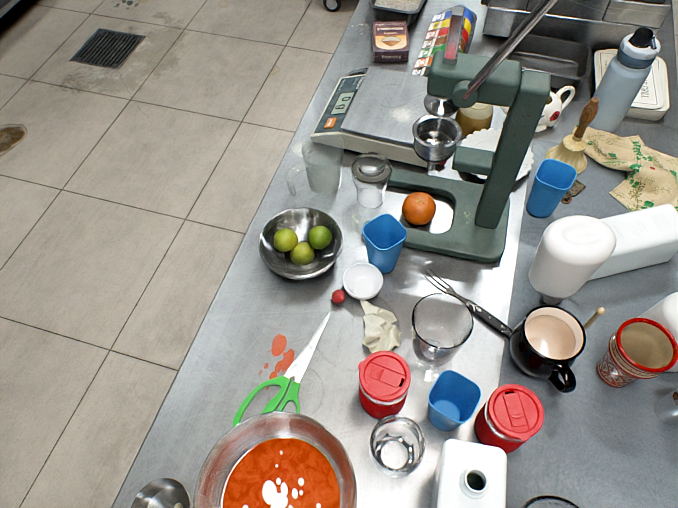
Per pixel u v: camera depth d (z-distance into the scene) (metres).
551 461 0.732
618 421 0.759
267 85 2.540
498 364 0.816
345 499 0.680
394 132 1.007
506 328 0.835
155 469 0.747
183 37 2.777
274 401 0.785
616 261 0.838
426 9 1.345
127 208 2.144
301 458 0.720
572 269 0.709
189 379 0.819
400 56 1.218
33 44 2.787
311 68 2.600
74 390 1.725
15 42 2.802
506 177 0.812
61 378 1.750
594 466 0.727
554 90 1.159
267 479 0.707
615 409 0.769
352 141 1.043
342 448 0.673
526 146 0.751
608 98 0.993
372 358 0.719
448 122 0.815
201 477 0.664
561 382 0.751
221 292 0.904
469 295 0.885
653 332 0.727
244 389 0.807
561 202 0.982
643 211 0.851
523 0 1.162
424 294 0.888
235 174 2.228
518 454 0.739
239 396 0.802
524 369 0.764
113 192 2.195
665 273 0.891
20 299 1.923
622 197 0.980
